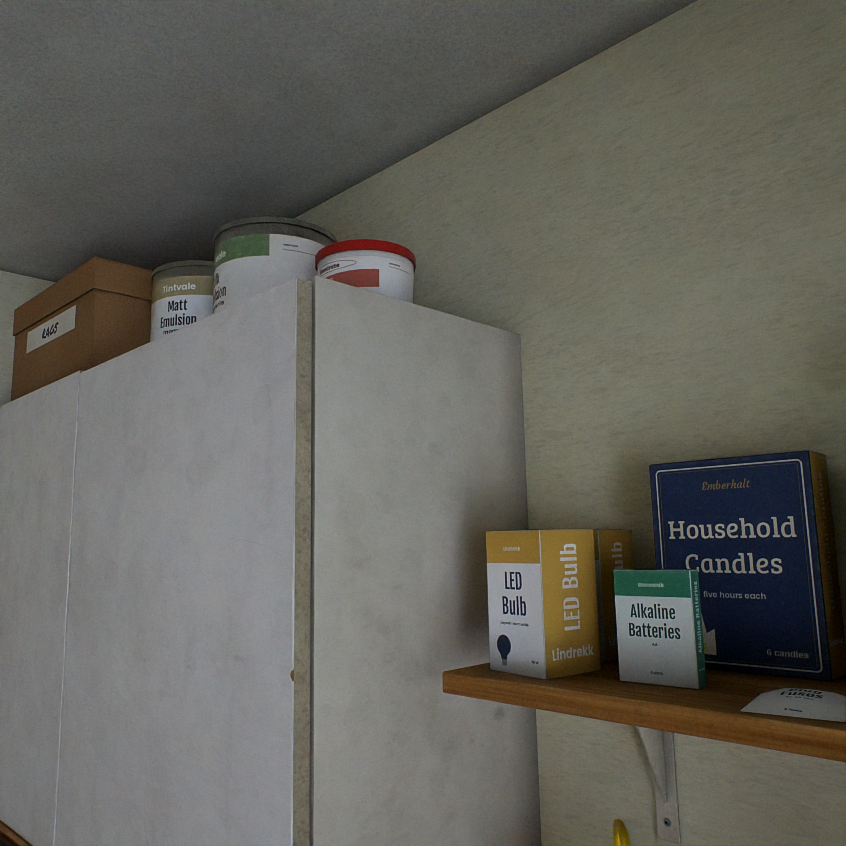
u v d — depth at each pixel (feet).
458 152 3.258
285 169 3.590
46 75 2.844
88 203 3.903
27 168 3.533
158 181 3.683
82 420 3.246
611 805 2.451
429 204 3.357
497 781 2.507
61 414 3.435
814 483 1.946
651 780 2.363
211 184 3.724
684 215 2.471
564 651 2.007
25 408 3.807
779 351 2.213
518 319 2.928
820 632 1.883
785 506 1.969
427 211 3.362
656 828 2.336
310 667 2.063
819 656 1.879
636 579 1.918
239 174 3.630
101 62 2.774
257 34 2.639
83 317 3.812
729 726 1.540
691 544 2.131
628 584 1.931
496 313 3.012
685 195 2.476
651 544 2.441
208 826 2.229
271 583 2.121
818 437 2.114
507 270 2.993
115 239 4.363
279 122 3.190
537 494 2.782
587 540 2.122
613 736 2.470
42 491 3.513
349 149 3.420
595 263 2.700
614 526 2.543
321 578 2.107
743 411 2.271
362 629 2.186
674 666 1.832
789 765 2.084
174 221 4.138
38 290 4.957
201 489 2.455
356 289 2.338
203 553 2.405
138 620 2.684
